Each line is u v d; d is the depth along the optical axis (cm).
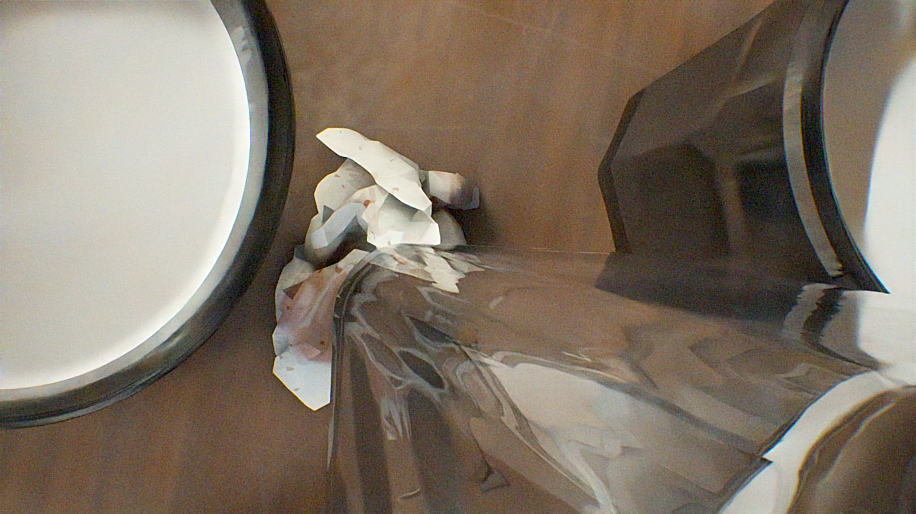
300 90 30.7
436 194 29.6
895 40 23.4
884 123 23.2
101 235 19.3
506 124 32.1
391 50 31.4
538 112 32.3
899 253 23.2
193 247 19.6
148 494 29.4
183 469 29.6
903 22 23.4
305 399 30.2
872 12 23.2
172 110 19.6
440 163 31.6
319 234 29.1
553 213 32.3
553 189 32.3
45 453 28.8
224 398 29.9
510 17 32.2
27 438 28.7
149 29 19.6
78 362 19.1
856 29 23.1
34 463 28.7
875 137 23.1
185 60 19.7
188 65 19.7
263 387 30.2
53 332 19.0
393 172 28.4
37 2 19.1
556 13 32.6
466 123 31.8
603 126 32.8
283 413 30.3
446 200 29.7
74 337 19.1
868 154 23.1
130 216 19.4
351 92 31.1
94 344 19.2
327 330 29.2
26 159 19.0
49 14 19.2
